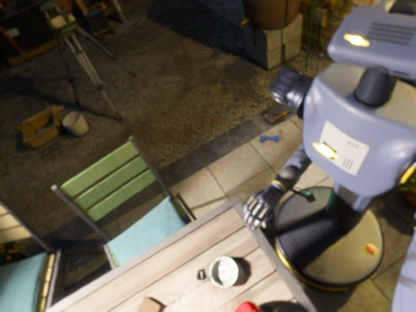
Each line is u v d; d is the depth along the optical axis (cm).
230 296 84.7
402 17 42.0
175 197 144.8
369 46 43.7
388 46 42.2
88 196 122.9
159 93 277.3
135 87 294.9
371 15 44.3
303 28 261.0
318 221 138.3
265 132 214.5
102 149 246.9
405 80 59.2
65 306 94.9
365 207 109.0
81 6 376.2
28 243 203.9
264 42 239.2
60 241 198.2
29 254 197.8
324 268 124.8
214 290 86.8
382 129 55.5
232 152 210.3
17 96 345.6
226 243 95.1
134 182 131.3
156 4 418.4
